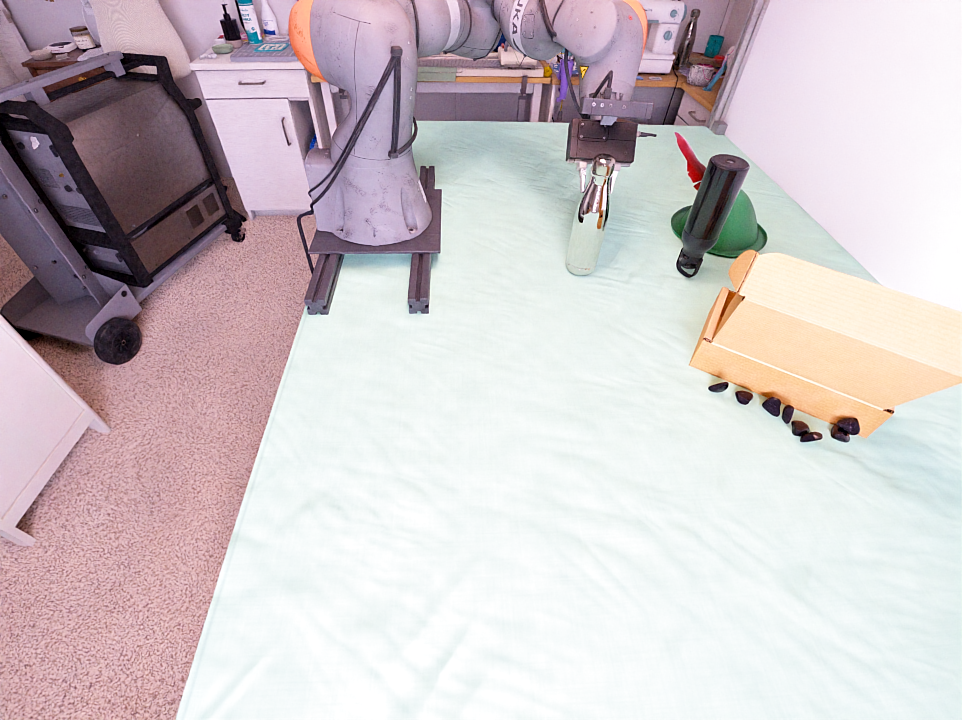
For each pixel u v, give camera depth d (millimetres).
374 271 1001
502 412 750
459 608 547
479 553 593
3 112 1420
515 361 829
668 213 1216
